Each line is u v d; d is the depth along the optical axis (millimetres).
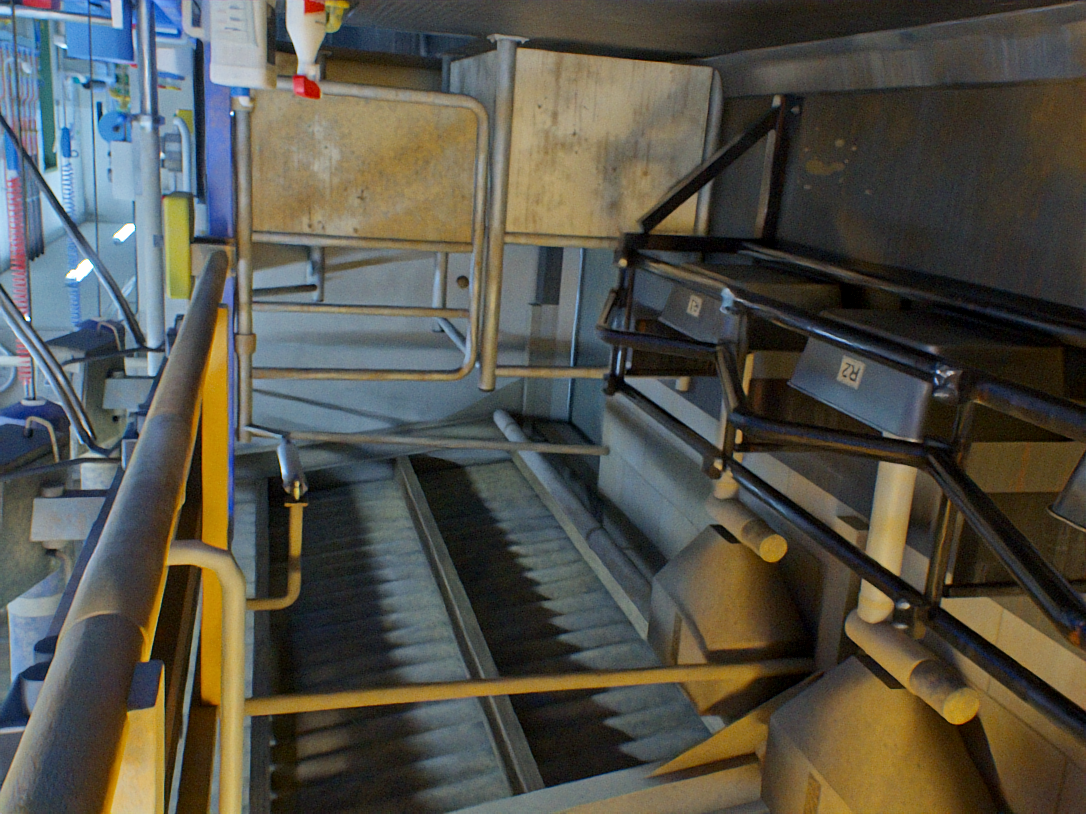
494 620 4171
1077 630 1015
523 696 3626
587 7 2353
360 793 3211
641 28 2687
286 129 3100
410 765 3279
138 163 5085
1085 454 1447
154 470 1085
